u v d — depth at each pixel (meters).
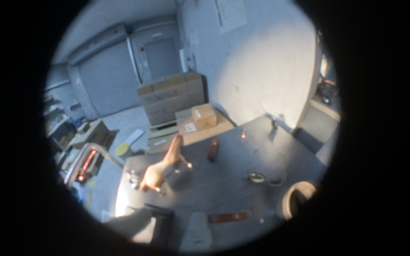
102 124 1.534
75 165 0.125
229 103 1.122
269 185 0.176
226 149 0.357
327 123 0.205
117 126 2.127
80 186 0.520
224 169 0.282
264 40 0.406
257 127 0.421
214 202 0.187
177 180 0.271
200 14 0.963
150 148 0.945
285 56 0.322
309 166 0.143
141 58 2.576
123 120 2.383
